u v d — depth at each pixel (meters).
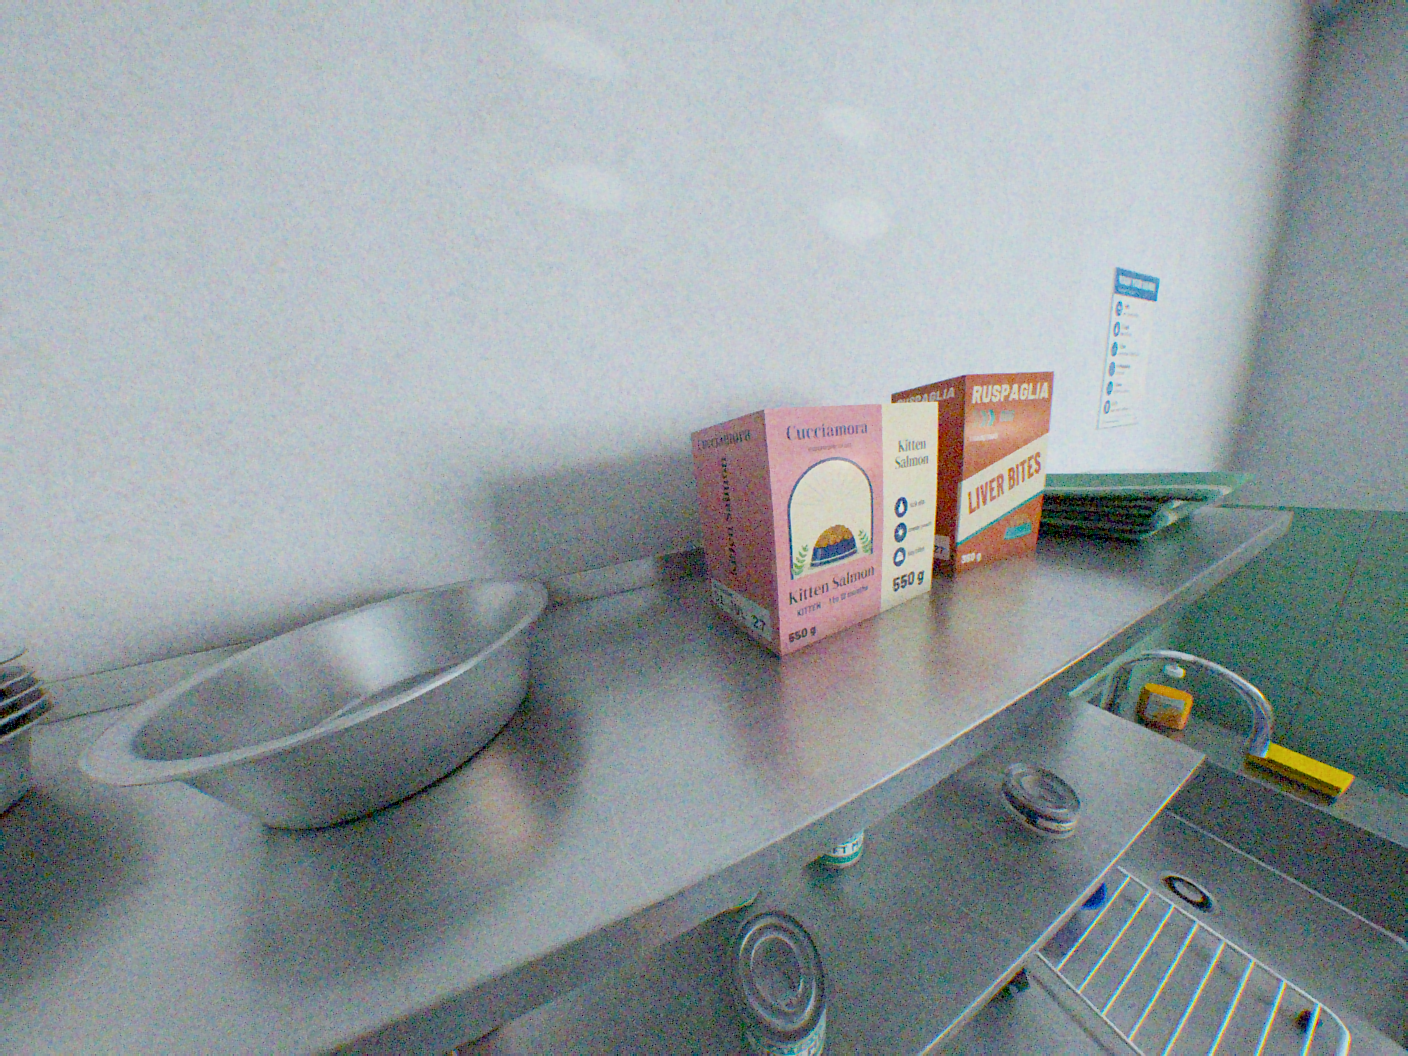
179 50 0.174
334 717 0.181
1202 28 0.516
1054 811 0.317
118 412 0.196
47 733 0.192
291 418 0.229
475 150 0.235
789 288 0.342
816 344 0.365
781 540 0.178
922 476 0.219
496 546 0.295
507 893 0.092
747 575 0.208
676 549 0.354
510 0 0.222
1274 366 0.858
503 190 0.246
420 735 0.120
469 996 0.072
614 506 0.325
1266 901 0.568
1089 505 0.303
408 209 0.229
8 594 0.191
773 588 0.184
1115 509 0.283
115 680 0.214
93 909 0.091
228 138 0.190
